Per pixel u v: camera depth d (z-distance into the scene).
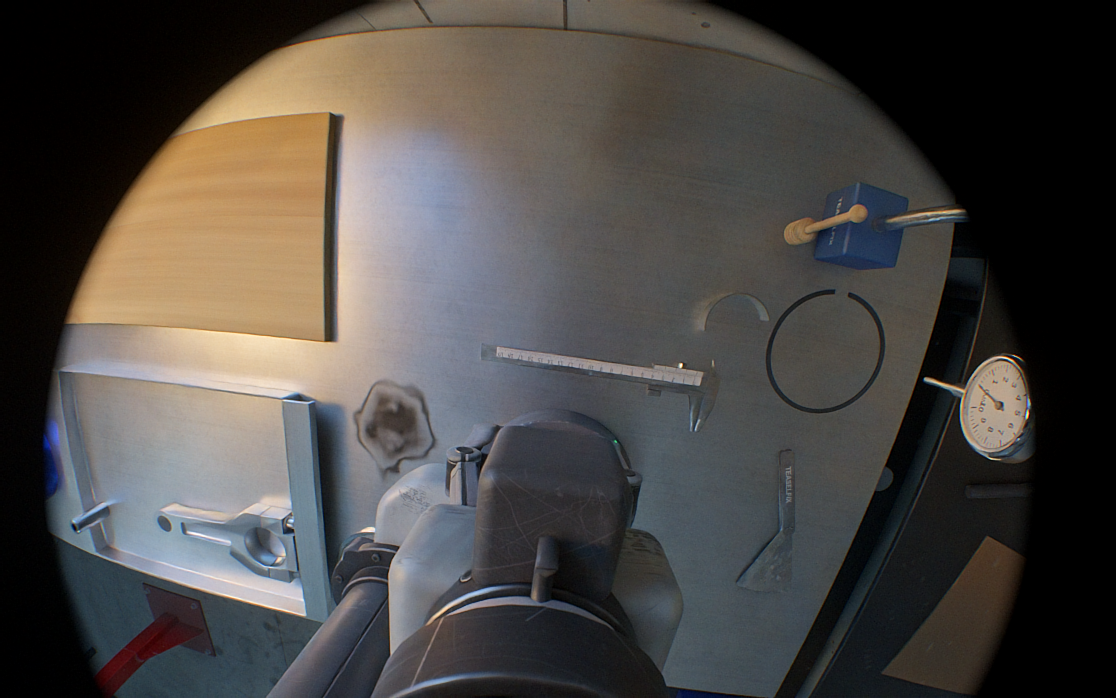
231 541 0.515
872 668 0.519
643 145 0.346
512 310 0.409
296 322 0.422
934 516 0.435
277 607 0.548
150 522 0.556
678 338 0.402
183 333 0.451
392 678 0.052
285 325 0.424
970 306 0.872
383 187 0.379
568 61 0.326
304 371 0.453
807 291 0.373
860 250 0.308
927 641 0.492
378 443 0.475
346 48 0.332
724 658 0.533
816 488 0.439
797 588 0.485
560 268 0.391
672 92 0.327
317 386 0.458
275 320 0.423
